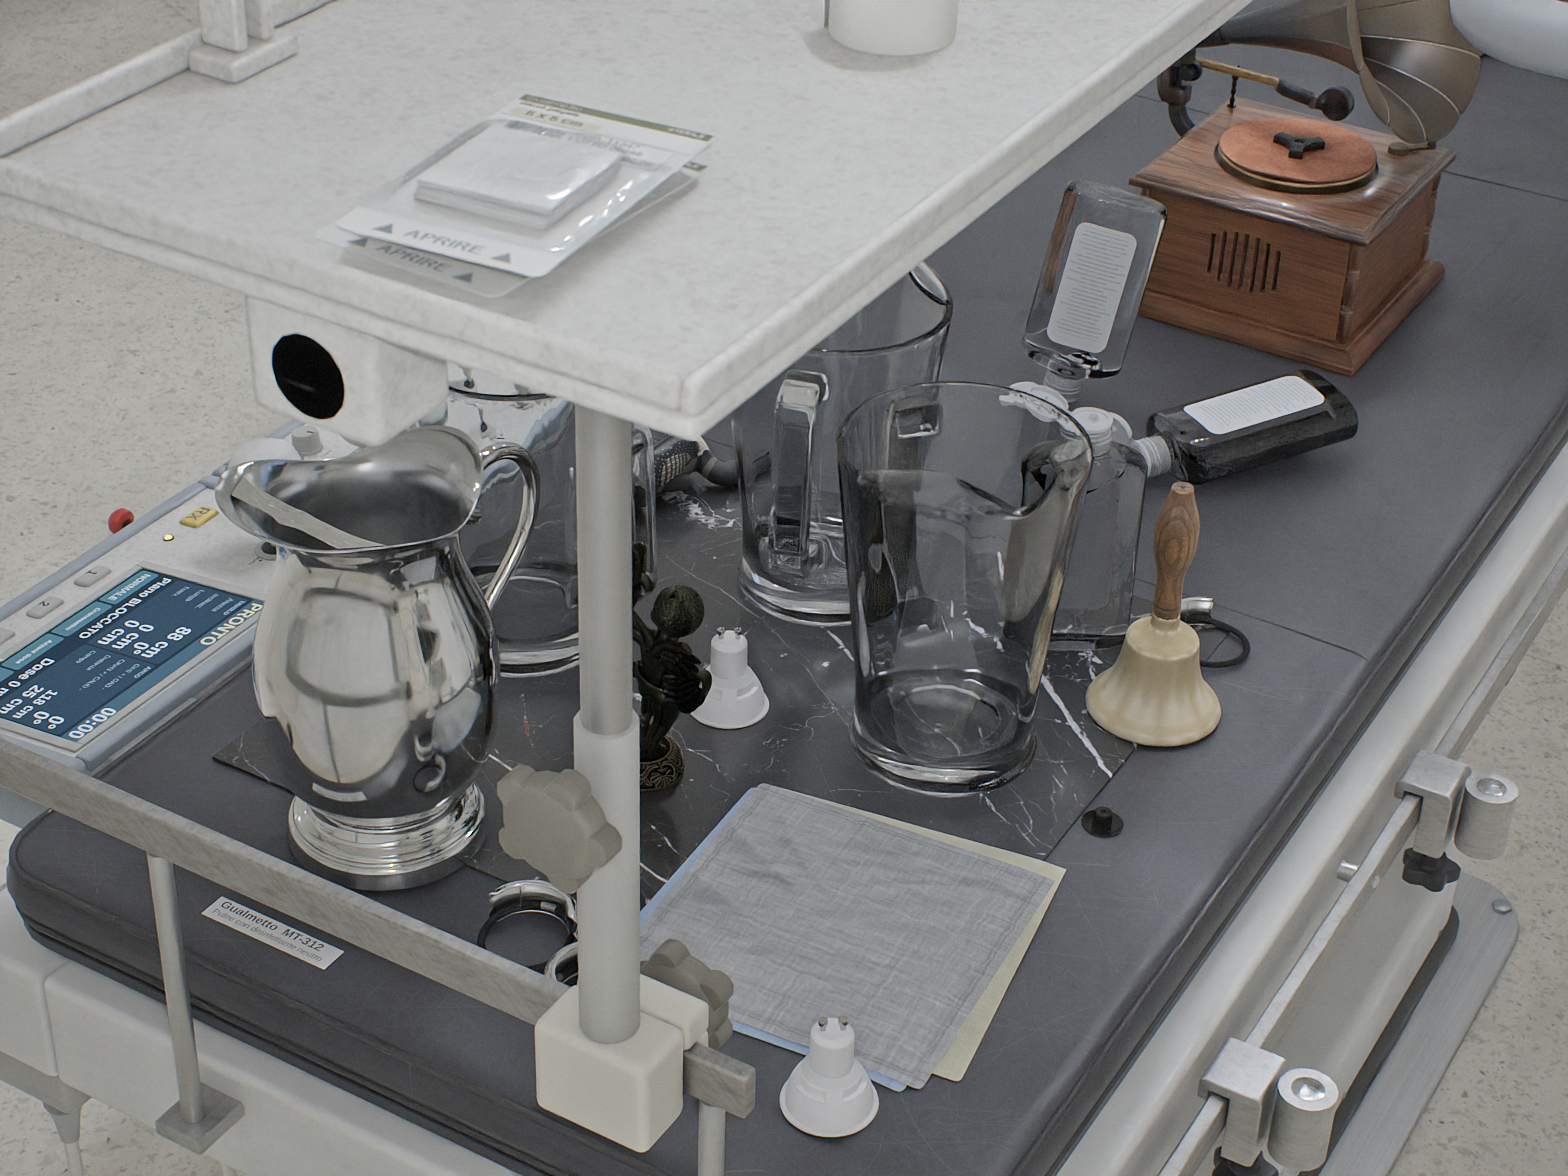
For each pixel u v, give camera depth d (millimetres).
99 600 1831
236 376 3745
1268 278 2005
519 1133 1334
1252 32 2025
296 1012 1392
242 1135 1442
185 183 863
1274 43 2016
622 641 1039
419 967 1241
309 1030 1389
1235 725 1612
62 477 3502
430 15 993
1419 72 1989
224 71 931
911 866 1481
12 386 3703
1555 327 2068
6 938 1503
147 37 4788
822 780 1550
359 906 1246
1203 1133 1431
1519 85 2478
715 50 972
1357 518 1818
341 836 1455
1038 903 1459
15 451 3555
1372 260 1998
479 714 1418
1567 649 3263
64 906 1459
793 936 1428
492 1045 1361
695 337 784
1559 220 2230
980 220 2198
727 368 750
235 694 1611
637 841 1098
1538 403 1965
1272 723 1616
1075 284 1884
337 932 1262
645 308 798
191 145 888
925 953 1419
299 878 1262
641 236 840
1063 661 1659
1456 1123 2570
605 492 998
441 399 845
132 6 4912
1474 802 1671
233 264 809
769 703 1613
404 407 828
